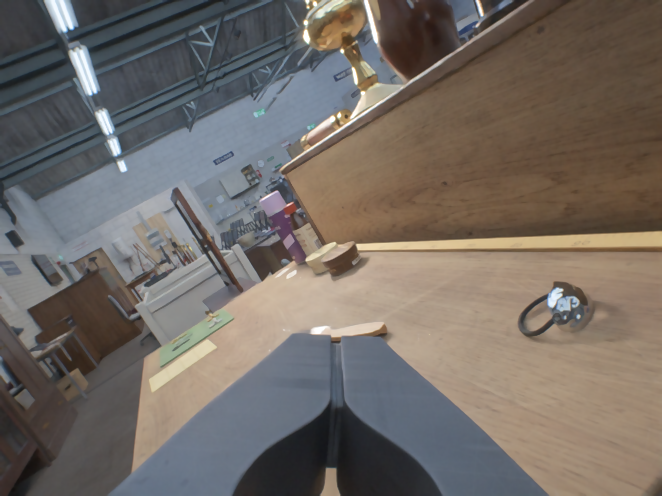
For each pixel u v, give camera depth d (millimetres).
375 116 803
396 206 923
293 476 71
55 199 14380
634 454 259
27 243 10040
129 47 7138
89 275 7659
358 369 82
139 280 10177
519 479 61
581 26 434
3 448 3296
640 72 413
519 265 555
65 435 4340
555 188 565
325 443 77
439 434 68
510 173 614
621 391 303
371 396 75
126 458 3067
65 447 4062
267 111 16905
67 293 7565
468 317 504
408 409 73
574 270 477
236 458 62
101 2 6599
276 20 11804
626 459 258
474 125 620
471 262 644
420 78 654
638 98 427
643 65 408
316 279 1036
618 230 524
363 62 944
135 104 10980
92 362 7124
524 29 483
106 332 7778
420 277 697
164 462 60
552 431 303
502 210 667
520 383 362
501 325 454
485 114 593
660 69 399
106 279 8008
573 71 464
